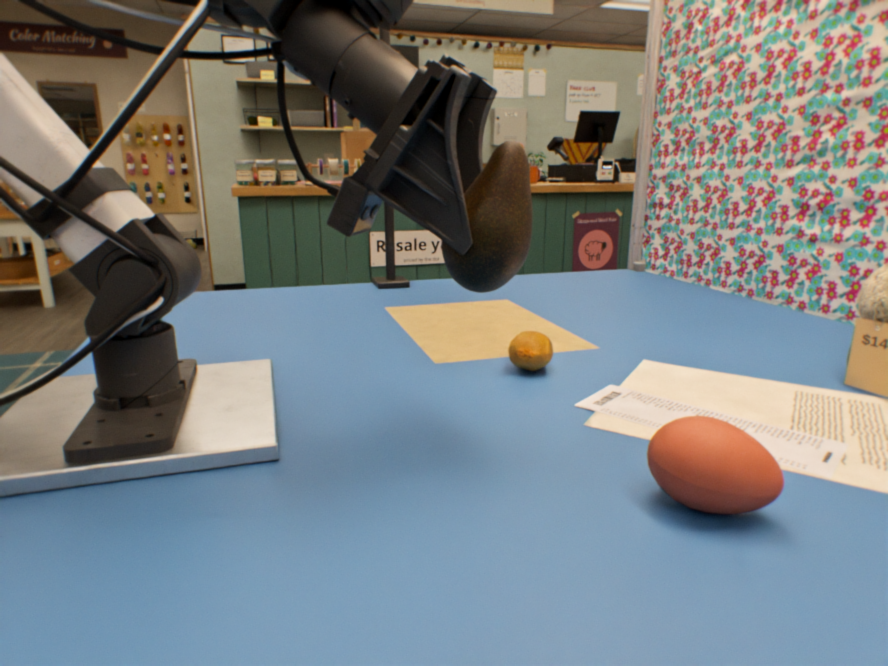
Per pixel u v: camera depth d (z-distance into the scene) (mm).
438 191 427
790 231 927
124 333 457
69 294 4940
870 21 787
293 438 487
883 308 561
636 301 993
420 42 4820
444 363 675
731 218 1040
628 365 668
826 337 779
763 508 387
